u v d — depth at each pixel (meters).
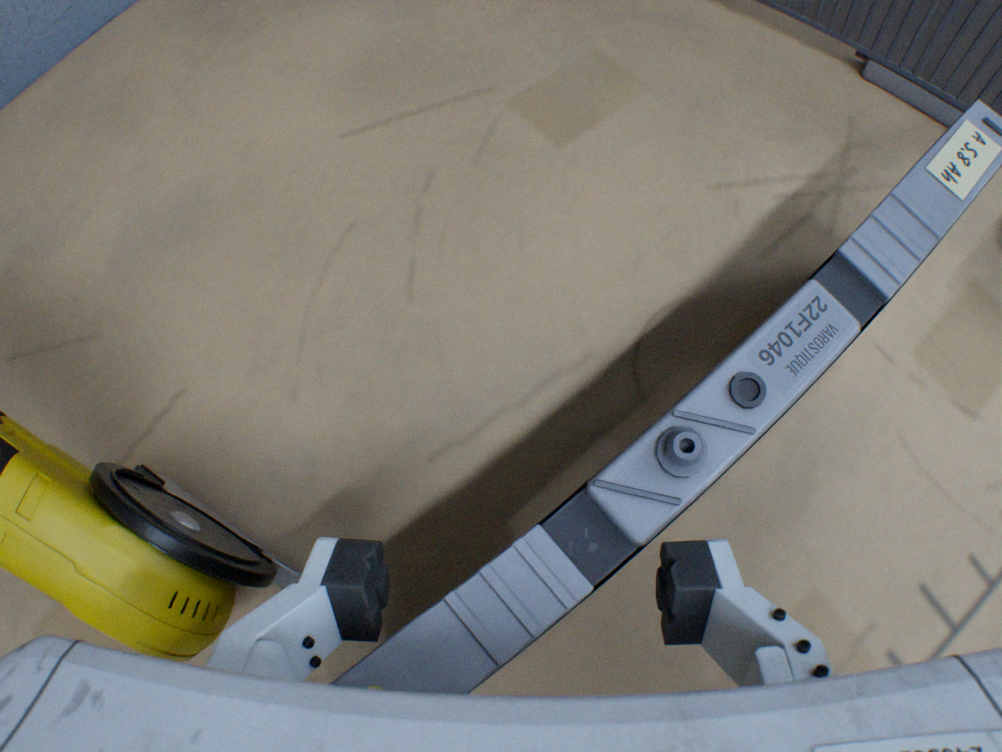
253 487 0.246
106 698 0.083
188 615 0.174
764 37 0.293
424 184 0.283
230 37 0.343
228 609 0.192
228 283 0.280
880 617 0.202
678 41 0.297
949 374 0.226
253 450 0.252
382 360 0.257
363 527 0.236
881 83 0.272
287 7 0.345
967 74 0.232
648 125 0.280
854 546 0.212
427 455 0.242
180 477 0.252
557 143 0.282
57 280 0.299
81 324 0.286
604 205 0.268
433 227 0.275
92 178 0.320
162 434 0.259
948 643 0.193
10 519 0.149
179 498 0.244
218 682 0.089
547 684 0.211
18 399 0.277
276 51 0.331
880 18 0.240
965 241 0.244
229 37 0.344
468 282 0.264
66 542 0.157
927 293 0.238
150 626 0.167
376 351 0.259
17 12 0.354
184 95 0.331
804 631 0.104
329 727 0.083
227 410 0.259
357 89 0.309
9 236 0.319
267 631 0.110
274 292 0.274
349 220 0.282
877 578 0.206
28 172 0.336
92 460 0.260
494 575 0.128
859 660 0.198
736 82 0.284
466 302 0.261
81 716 0.079
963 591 0.199
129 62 0.355
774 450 0.227
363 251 0.275
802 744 0.075
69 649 0.091
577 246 0.263
